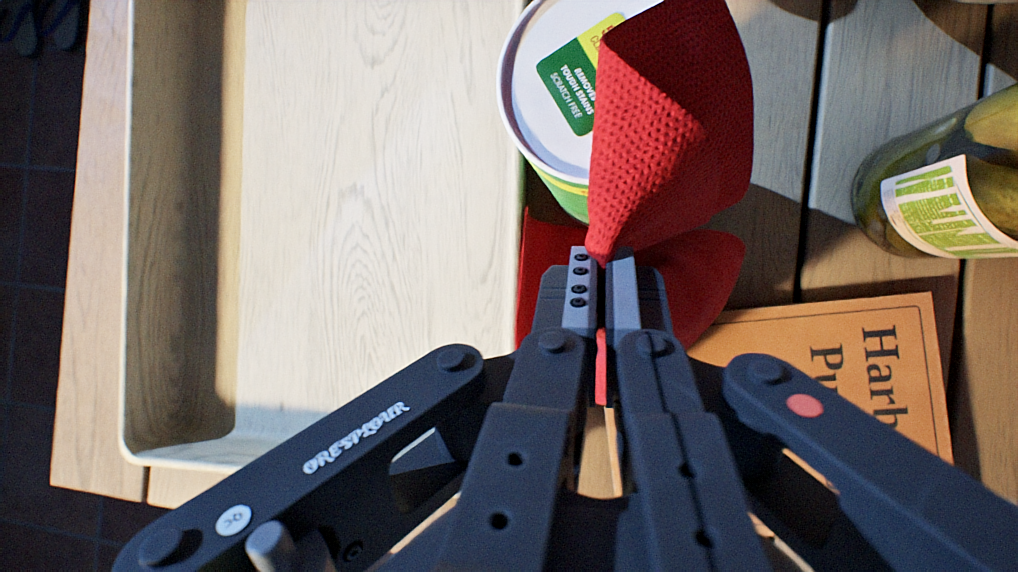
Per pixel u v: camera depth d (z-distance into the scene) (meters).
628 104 0.122
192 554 0.067
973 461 0.300
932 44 0.304
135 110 0.345
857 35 0.311
